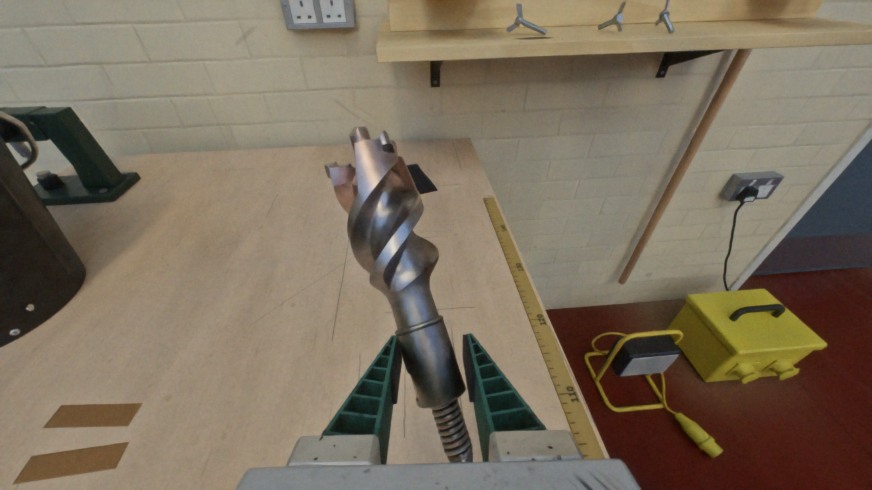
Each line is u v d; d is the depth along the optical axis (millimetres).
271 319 446
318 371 388
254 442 331
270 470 82
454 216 619
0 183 384
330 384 376
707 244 1315
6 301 405
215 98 820
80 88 781
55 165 894
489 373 144
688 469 1029
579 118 932
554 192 1090
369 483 78
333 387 373
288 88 819
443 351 152
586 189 1093
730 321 1163
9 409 360
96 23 705
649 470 1029
